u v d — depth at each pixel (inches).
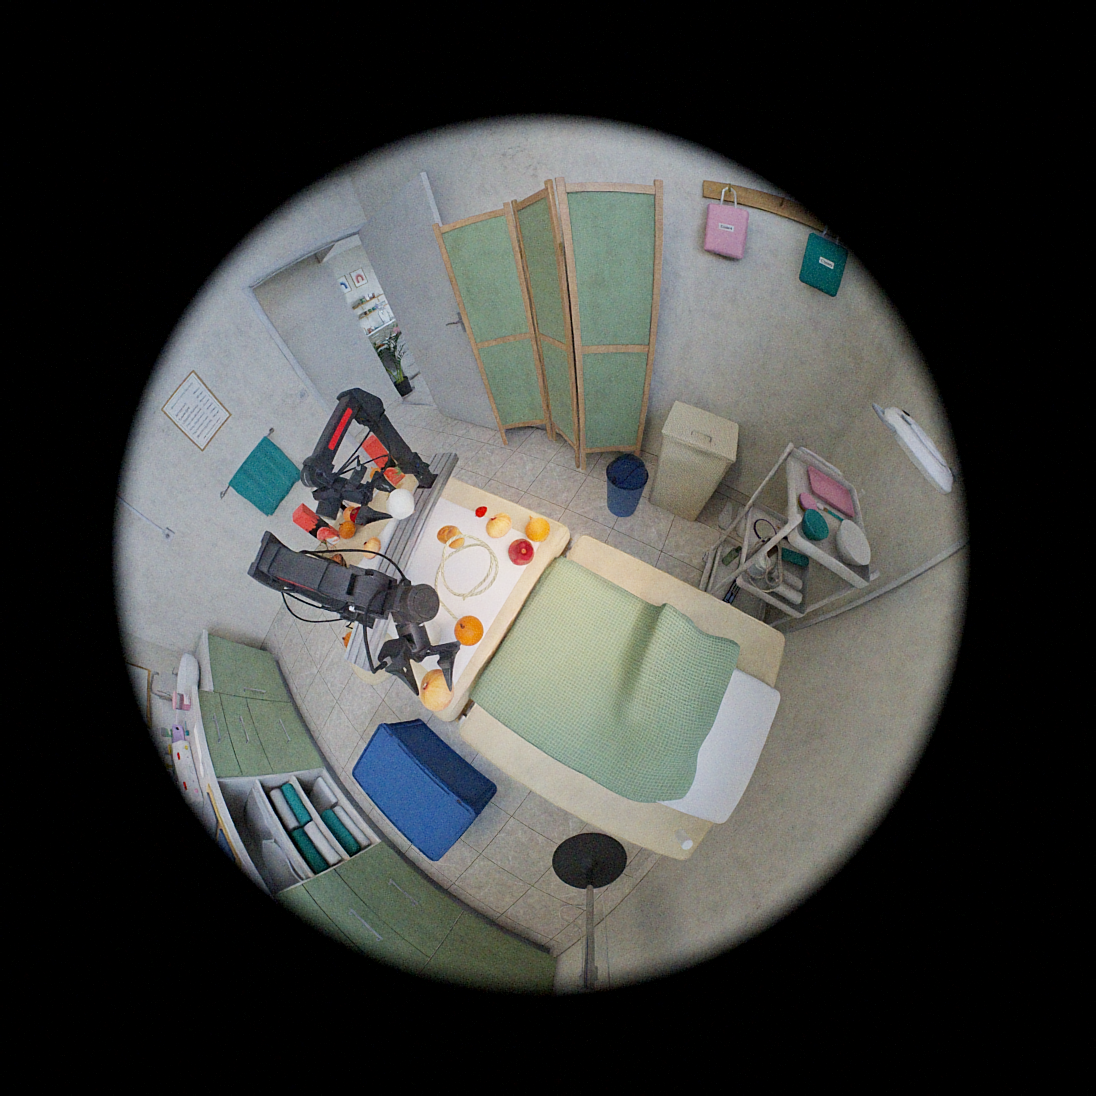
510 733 20.87
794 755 17.12
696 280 24.34
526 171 15.18
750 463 47.47
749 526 32.76
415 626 16.18
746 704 16.10
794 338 21.26
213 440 28.35
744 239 12.85
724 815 12.09
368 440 32.07
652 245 20.67
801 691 22.46
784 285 15.50
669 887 16.71
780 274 14.48
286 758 29.74
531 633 24.19
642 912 15.11
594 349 39.49
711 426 40.89
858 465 21.35
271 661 51.11
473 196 21.39
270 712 36.27
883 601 13.13
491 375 58.10
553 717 20.34
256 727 28.86
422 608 14.68
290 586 14.33
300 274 37.23
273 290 32.85
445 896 22.41
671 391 46.87
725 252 16.40
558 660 22.67
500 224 24.94
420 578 29.98
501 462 76.44
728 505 57.30
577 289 29.48
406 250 32.69
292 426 48.55
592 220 18.48
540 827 33.10
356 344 78.86
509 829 33.35
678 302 29.74
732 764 13.85
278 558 11.66
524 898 24.34
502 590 27.62
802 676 23.76
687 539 55.50
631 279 26.75
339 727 45.83
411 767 31.16
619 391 47.69
